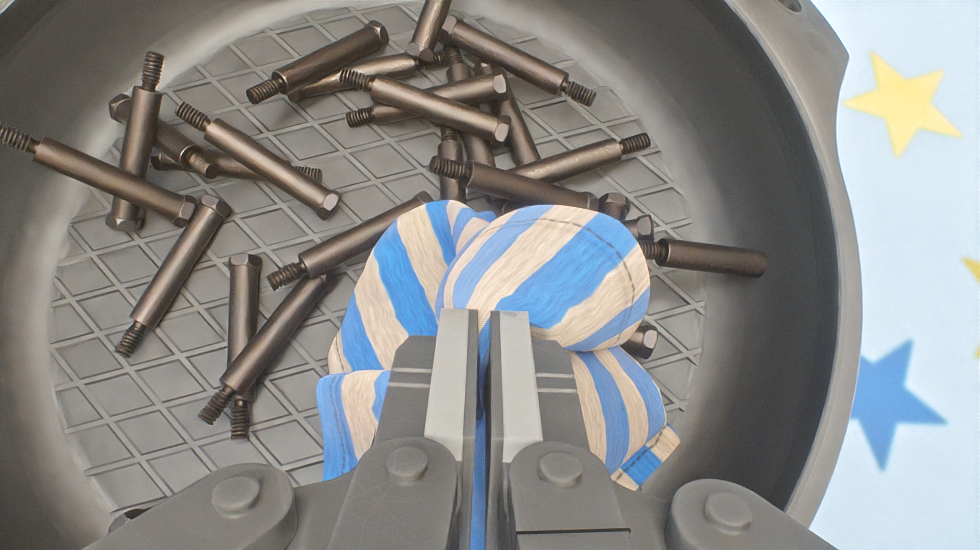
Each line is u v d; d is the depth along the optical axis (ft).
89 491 0.700
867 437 0.739
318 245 0.724
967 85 0.884
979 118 0.868
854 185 0.836
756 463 0.615
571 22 0.864
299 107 0.848
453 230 0.643
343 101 0.851
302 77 0.775
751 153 0.729
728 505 0.232
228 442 0.719
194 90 0.857
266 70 0.867
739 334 0.730
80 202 0.807
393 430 0.295
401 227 0.706
